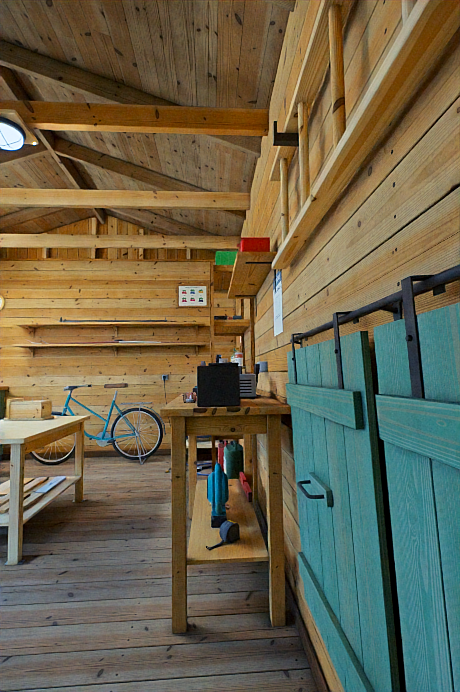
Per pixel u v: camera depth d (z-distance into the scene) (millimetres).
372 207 723
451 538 424
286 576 1599
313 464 1006
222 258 2796
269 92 1923
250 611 1470
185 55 1867
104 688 1118
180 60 1908
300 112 1062
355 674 726
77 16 1849
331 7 786
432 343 439
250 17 1566
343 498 781
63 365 4363
